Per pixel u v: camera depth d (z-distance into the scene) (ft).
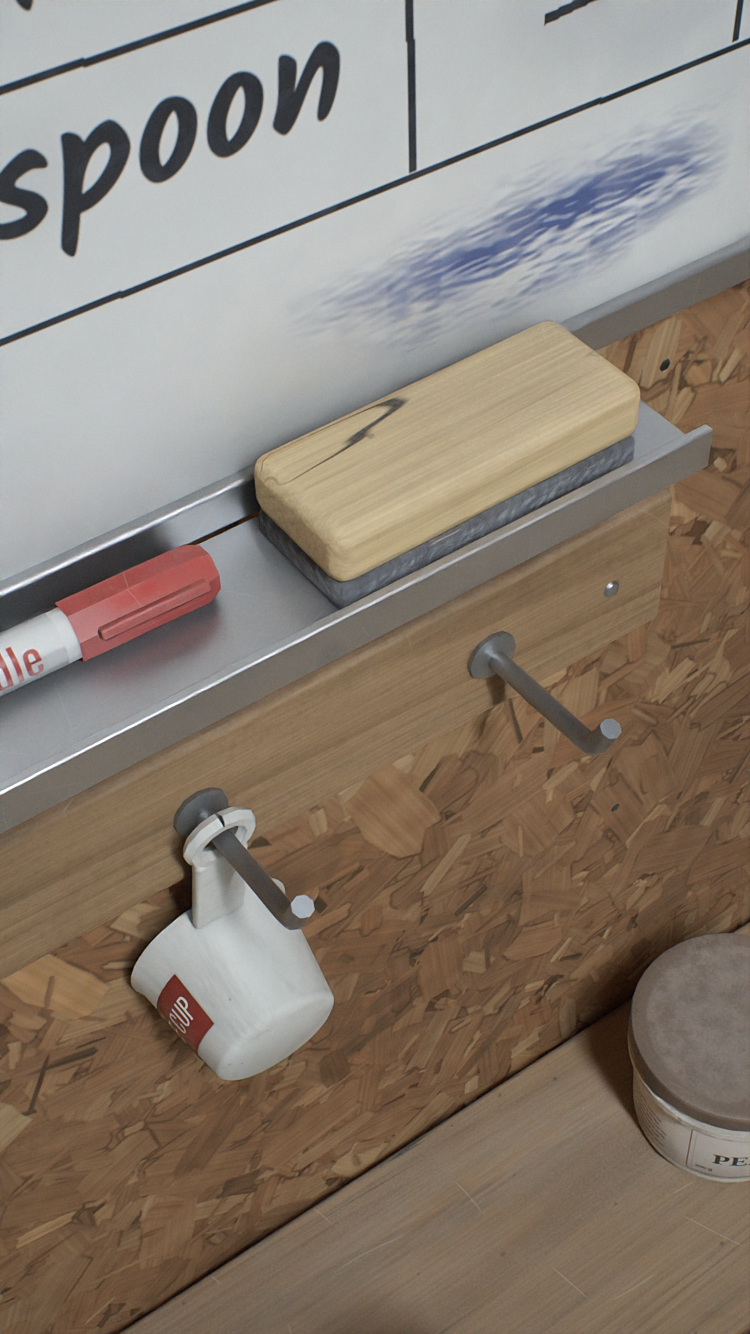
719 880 3.267
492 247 1.810
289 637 1.665
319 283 1.704
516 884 2.804
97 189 1.489
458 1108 3.208
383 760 2.245
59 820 1.942
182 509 1.764
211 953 2.208
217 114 1.514
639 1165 3.085
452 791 2.515
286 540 1.761
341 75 1.566
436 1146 3.119
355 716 2.150
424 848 2.567
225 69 1.491
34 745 1.626
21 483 1.638
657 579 2.365
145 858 2.077
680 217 1.960
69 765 1.578
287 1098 2.794
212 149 1.533
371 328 1.783
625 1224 3.012
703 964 3.034
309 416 1.808
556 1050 3.243
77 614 1.659
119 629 1.663
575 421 1.766
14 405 1.578
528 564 2.182
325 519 1.671
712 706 2.823
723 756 2.958
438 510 1.711
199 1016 2.205
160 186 1.525
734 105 1.898
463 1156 3.105
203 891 2.125
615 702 2.632
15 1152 2.423
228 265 1.624
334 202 1.652
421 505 1.694
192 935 2.217
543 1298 2.929
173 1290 2.978
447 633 2.156
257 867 2.000
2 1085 2.305
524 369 1.812
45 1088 2.369
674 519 2.417
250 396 1.742
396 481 1.701
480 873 2.712
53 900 2.023
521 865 2.774
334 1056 2.800
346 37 1.544
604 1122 3.142
